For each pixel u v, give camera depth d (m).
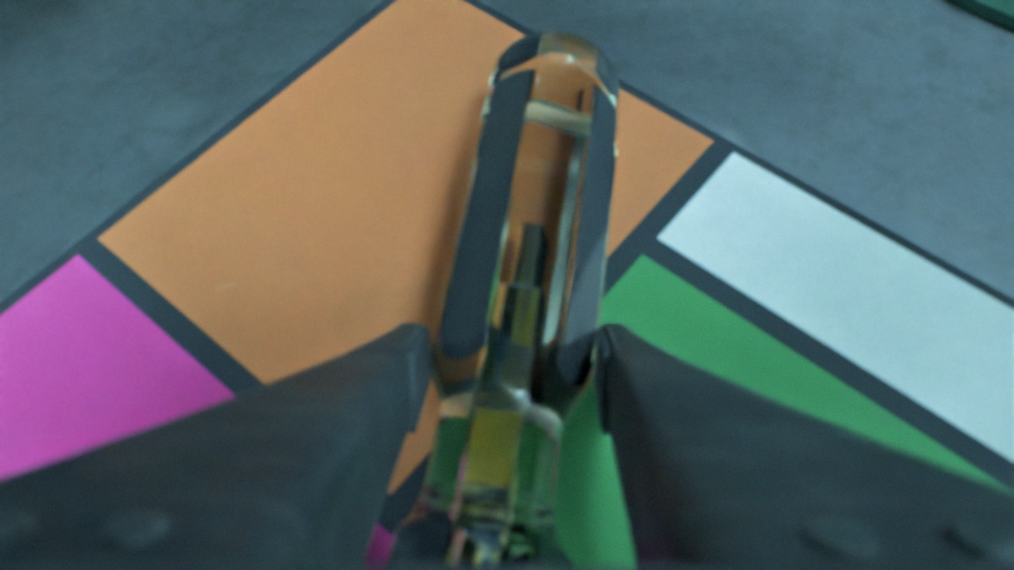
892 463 0.074
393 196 0.169
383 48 0.190
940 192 0.169
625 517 0.135
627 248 0.160
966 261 0.160
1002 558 0.058
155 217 0.169
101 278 0.162
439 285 0.158
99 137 0.186
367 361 0.113
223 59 0.196
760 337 0.150
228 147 0.177
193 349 0.153
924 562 0.058
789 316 0.151
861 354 0.147
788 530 0.062
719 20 0.195
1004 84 0.182
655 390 0.098
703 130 0.174
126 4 0.207
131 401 0.149
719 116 0.181
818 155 0.175
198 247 0.165
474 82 0.183
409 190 0.169
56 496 0.068
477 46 0.189
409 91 0.183
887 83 0.184
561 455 0.140
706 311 0.153
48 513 0.065
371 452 0.095
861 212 0.167
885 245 0.158
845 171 0.172
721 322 0.151
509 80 0.151
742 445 0.079
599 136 0.147
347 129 0.178
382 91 0.183
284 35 0.199
